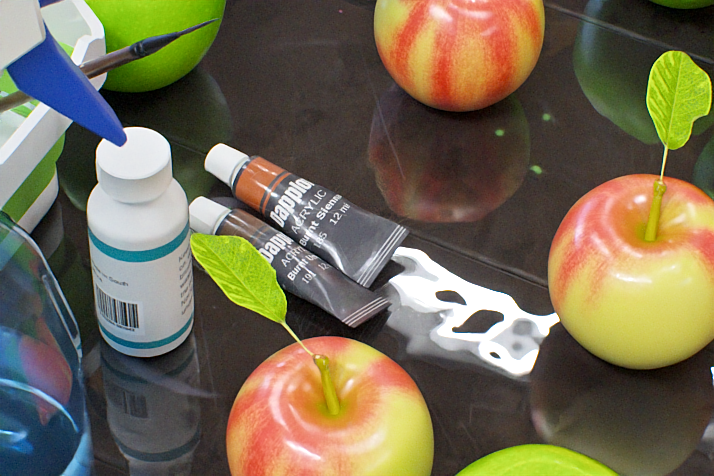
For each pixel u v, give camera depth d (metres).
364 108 0.838
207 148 0.820
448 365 0.747
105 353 0.746
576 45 0.869
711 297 0.707
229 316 0.760
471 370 0.746
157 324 0.728
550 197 0.807
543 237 0.792
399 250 0.785
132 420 0.725
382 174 0.813
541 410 0.734
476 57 0.793
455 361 0.748
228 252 0.675
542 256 0.785
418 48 0.795
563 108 0.842
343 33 0.869
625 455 0.722
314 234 0.778
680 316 0.704
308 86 0.846
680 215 0.717
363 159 0.818
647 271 0.700
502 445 0.723
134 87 0.815
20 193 0.747
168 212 0.697
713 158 0.825
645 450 0.724
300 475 0.644
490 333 0.758
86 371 0.740
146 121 0.829
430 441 0.666
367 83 0.849
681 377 0.747
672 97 0.735
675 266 0.700
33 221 0.775
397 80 0.817
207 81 0.846
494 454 0.632
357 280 0.769
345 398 0.663
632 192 0.721
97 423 0.724
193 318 0.758
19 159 0.707
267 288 0.670
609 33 0.875
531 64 0.813
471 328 0.760
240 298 0.661
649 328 0.706
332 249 0.775
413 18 0.793
